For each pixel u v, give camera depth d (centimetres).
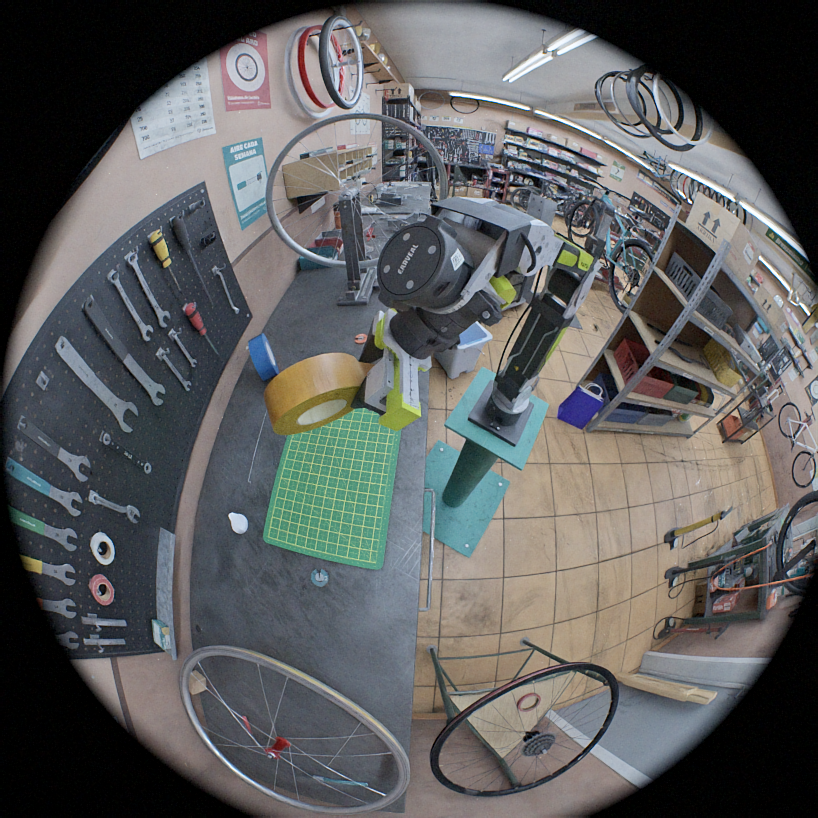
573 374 196.8
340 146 74.6
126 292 22.2
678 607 97.1
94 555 13.4
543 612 115.7
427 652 106.3
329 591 49.3
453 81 153.0
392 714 33.9
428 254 15.1
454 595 123.1
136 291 25.1
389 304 17.6
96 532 16.3
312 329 85.6
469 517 142.6
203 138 17.7
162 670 17.6
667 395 128.7
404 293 16.7
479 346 162.4
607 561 127.5
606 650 95.3
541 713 46.4
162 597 29.1
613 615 108.0
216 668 32.0
